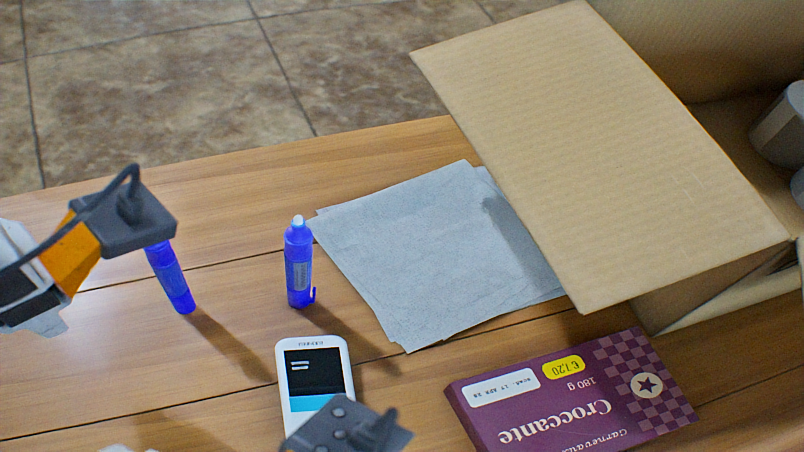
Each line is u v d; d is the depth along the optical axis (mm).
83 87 1762
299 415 474
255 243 573
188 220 579
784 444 512
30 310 328
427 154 644
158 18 1940
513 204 429
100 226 305
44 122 1684
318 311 545
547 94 459
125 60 1831
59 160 1622
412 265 567
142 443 469
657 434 485
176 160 1655
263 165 619
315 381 488
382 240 577
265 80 1830
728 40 609
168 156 1660
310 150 633
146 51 1857
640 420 490
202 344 519
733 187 404
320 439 263
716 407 527
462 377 525
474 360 534
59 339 507
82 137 1668
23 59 1807
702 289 475
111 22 1915
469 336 548
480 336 546
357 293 557
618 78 454
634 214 410
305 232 426
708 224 398
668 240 399
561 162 435
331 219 578
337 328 538
